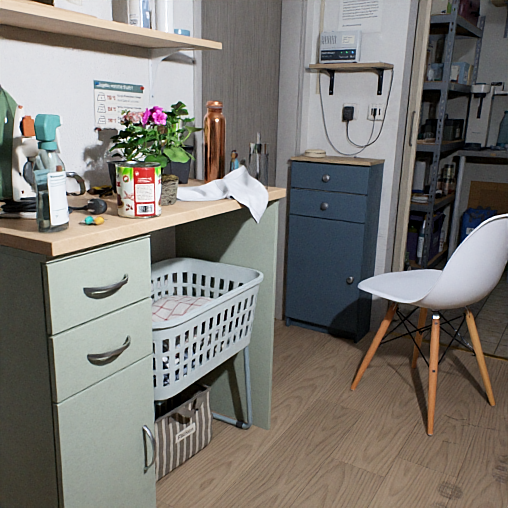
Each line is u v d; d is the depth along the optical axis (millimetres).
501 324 3075
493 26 4141
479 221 4105
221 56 2371
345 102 2740
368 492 1702
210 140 1770
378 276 2313
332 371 2470
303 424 2052
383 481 1754
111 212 1310
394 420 2096
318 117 2830
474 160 4400
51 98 1511
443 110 3566
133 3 1542
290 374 2432
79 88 1586
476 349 2159
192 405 1790
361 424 2063
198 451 1862
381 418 2107
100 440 1249
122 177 1224
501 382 2417
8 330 1153
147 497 1437
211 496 1666
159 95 1873
